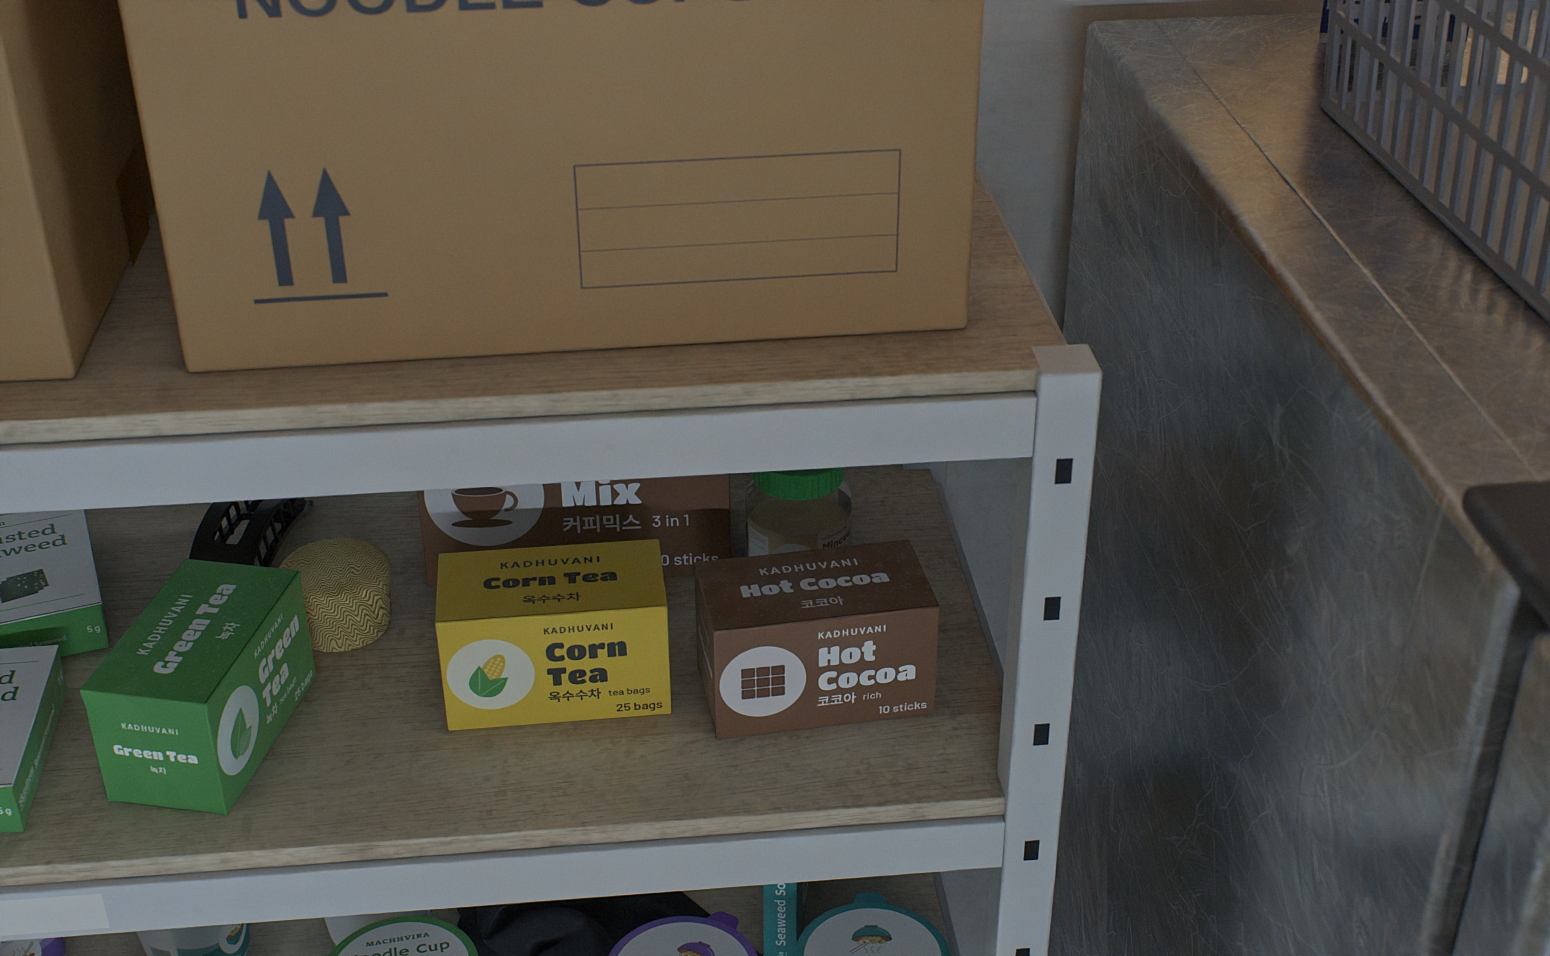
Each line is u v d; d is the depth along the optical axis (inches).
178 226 34.12
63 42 35.48
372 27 32.74
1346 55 39.03
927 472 52.51
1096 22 45.35
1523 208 35.83
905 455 36.24
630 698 43.21
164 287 38.77
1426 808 28.69
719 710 42.38
